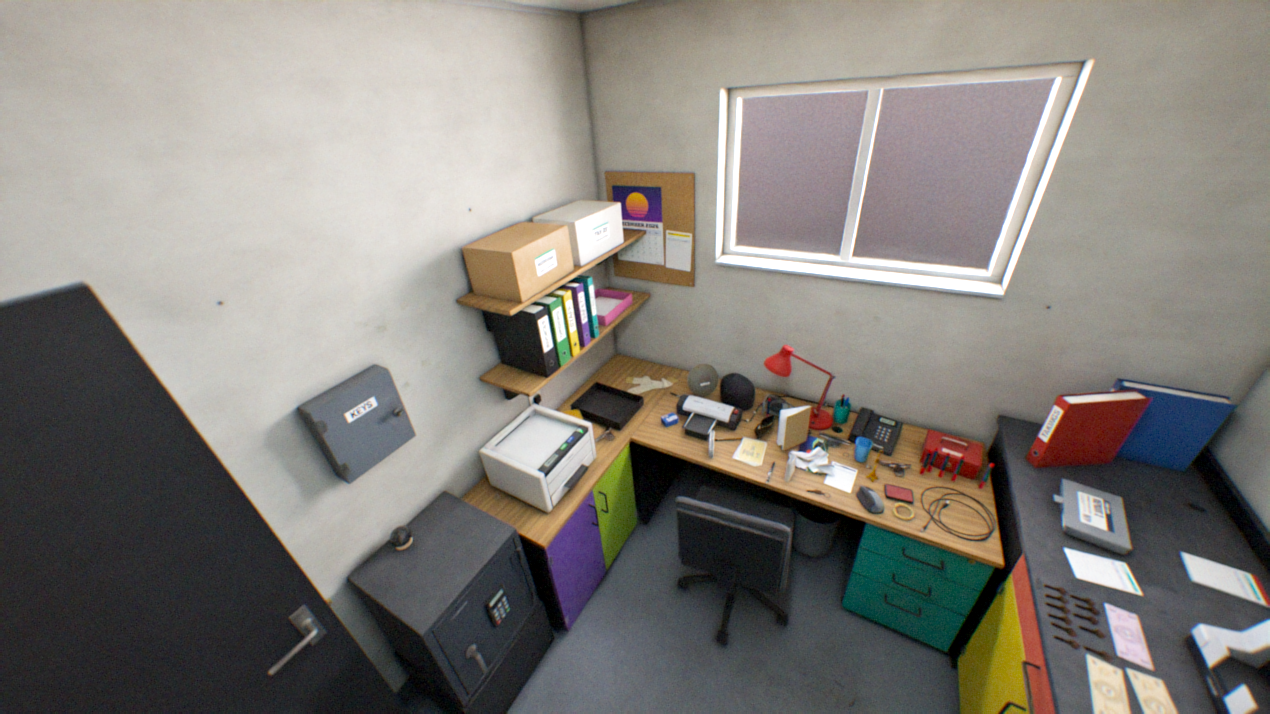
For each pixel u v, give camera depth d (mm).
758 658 1989
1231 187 1333
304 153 1221
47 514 807
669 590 2287
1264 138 1262
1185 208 1400
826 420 2223
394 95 1400
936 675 1885
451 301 1744
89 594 876
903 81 1671
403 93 1423
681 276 2433
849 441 2087
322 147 1256
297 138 1200
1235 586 1267
